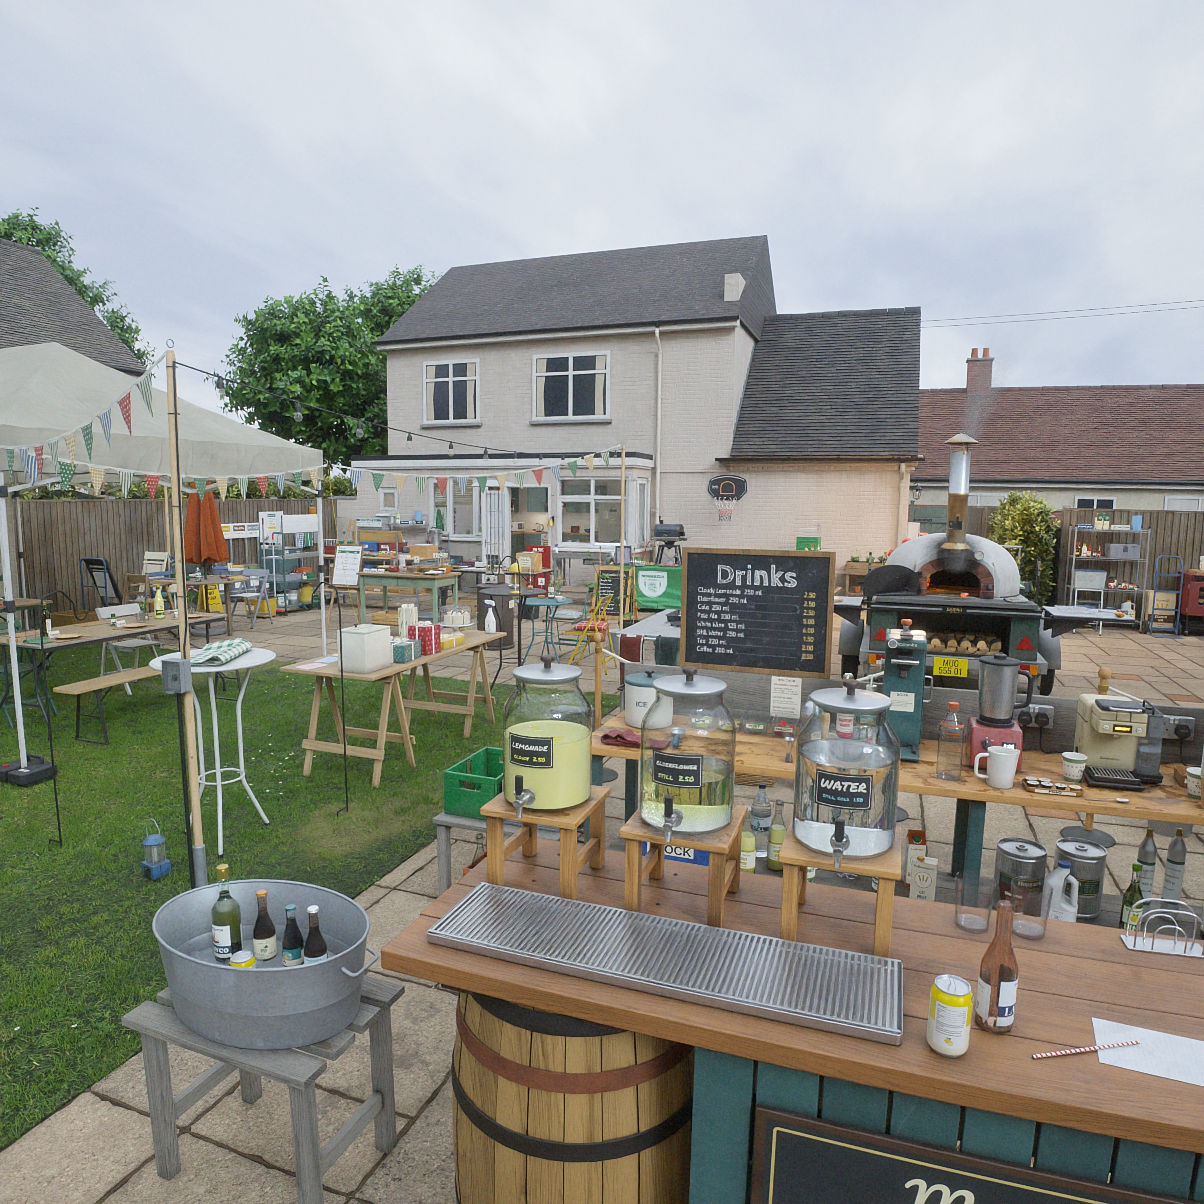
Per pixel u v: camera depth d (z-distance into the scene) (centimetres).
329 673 493.7
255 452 676.5
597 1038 148.3
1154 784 275.5
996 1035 129.4
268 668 851.2
